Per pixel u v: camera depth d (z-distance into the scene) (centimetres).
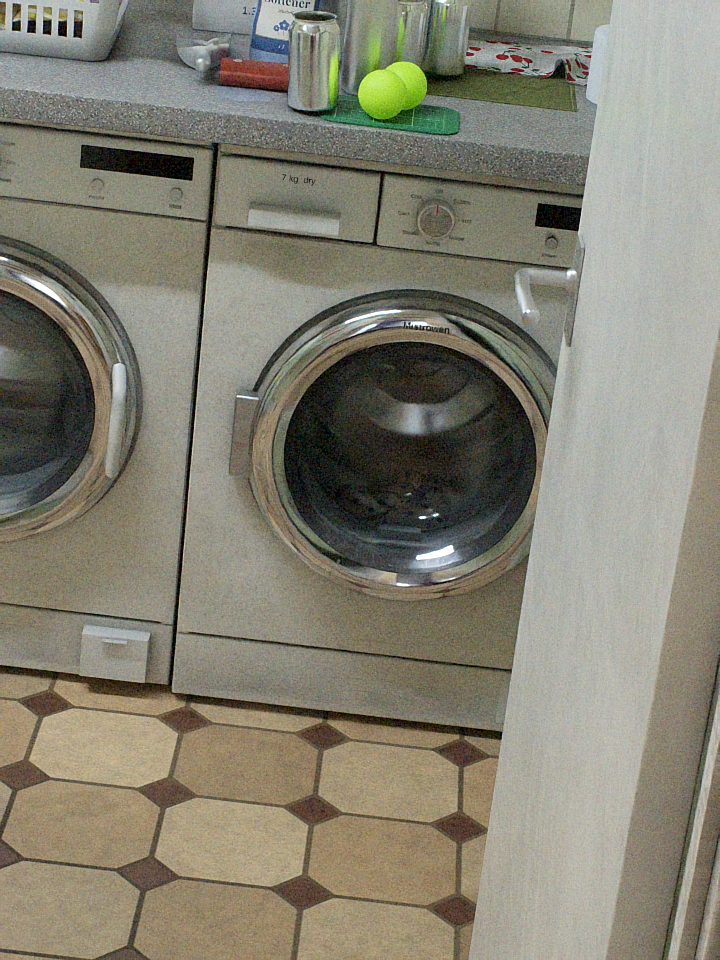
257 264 320.0
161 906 300.8
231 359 325.7
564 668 206.9
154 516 338.0
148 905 300.7
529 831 220.4
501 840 244.4
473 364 321.4
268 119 305.2
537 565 237.5
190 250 321.8
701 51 165.8
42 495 333.6
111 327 324.2
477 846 321.4
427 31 329.8
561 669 208.9
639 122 195.0
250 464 328.1
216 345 325.0
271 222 314.4
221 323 323.7
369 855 316.5
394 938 299.9
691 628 155.7
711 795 151.5
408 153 306.1
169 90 312.2
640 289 184.0
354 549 333.2
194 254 322.0
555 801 203.4
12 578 343.0
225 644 343.6
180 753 335.1
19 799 319.8
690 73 169.9
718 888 151.4
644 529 169.0
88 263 323.3
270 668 344.8
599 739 180.6
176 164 316.6
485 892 255.3
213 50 322.4
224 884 306.7
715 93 157.9
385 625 340.8
